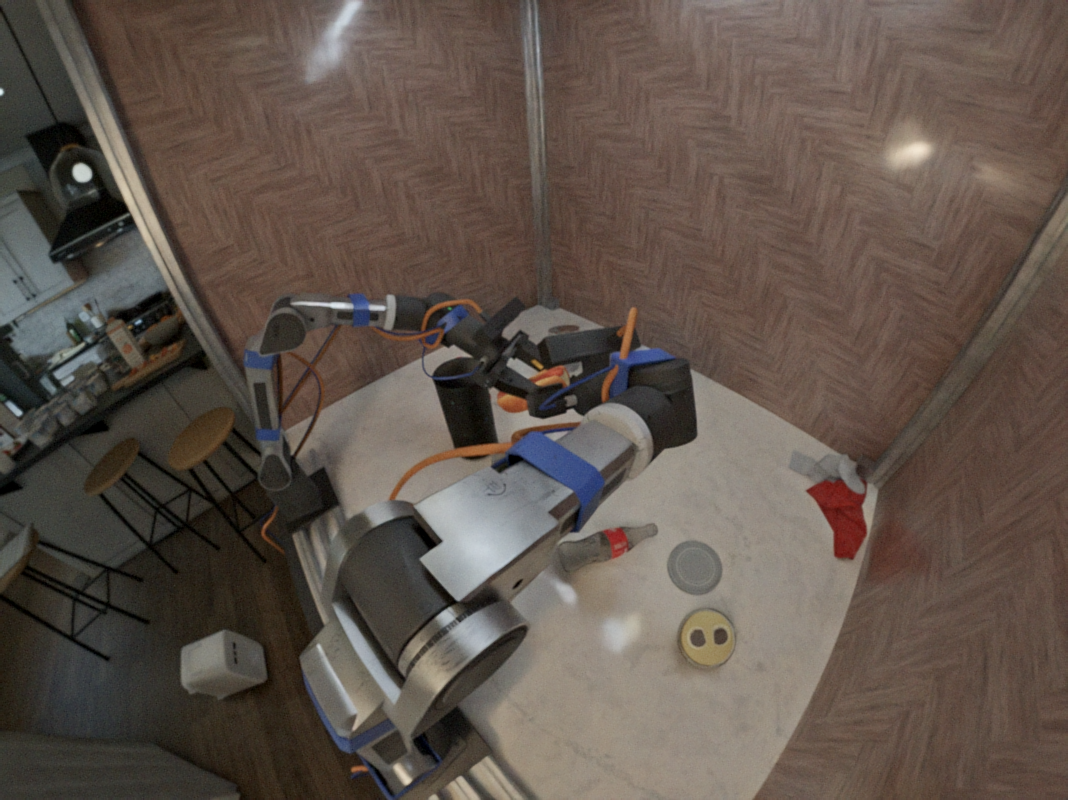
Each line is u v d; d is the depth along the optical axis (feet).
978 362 1.008
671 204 2.293
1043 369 0.562
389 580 0.423
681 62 1.535
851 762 0.557
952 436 1.101
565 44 1.979
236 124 1.315
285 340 1.321
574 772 0.995
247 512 4.526
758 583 1.533
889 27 0.650
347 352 2.800
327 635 0.447
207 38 0.899
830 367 1.923
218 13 0.849
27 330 4.257
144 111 0.906
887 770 0.429
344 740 0.358
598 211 2.858
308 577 1.643
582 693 1.259
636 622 1.489
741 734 1.001
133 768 1.293
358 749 0.415
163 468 3.745
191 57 0.908
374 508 0.511
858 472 1.916
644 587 1.623
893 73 0.766
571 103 2.339
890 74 0.779
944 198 0.897
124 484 3.465
